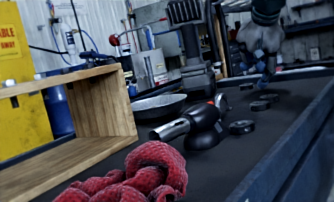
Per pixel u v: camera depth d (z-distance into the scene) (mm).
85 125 662
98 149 558
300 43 6928
